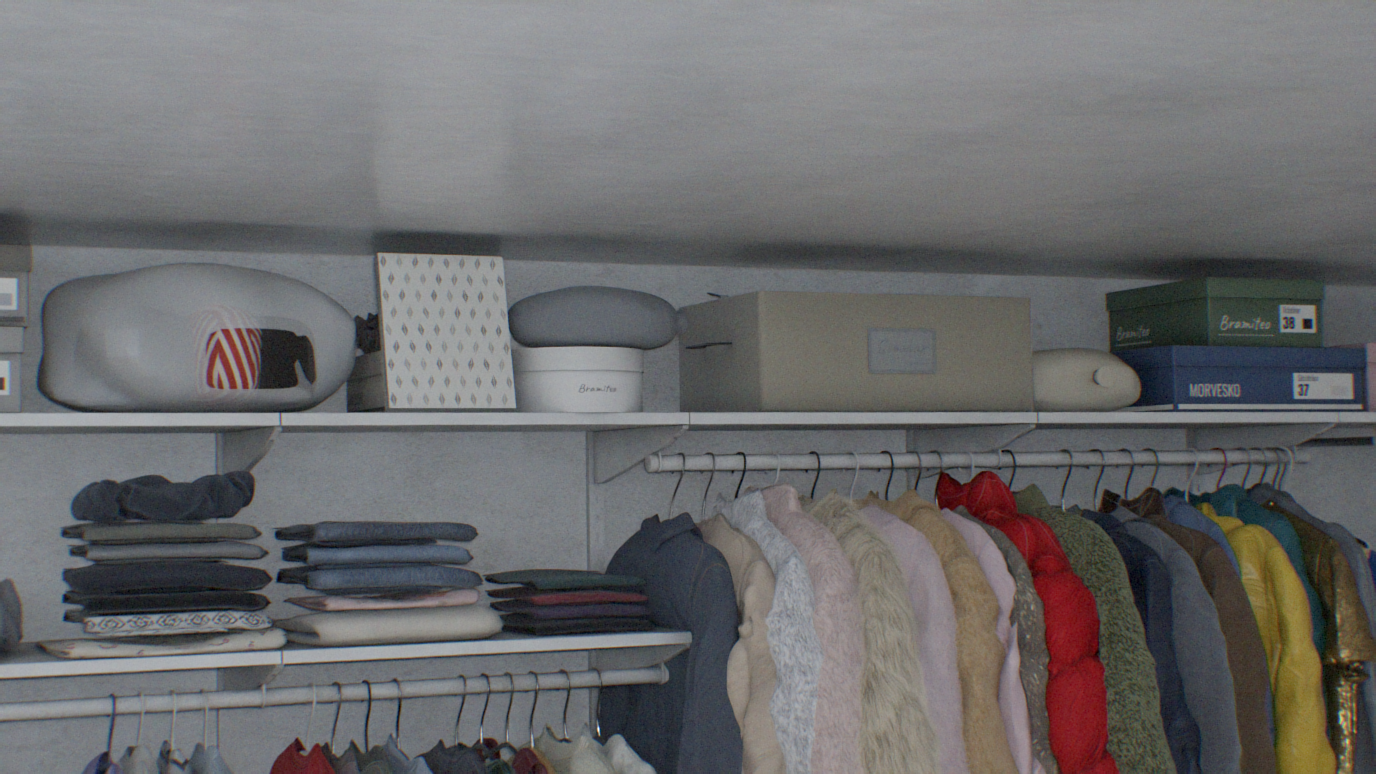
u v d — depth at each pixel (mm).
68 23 1641
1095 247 3375
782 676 2956
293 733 3256
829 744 2915
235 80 1880
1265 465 3662
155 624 2786
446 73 1862
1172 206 2870
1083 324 3888
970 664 3054
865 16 1656
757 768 2946
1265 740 3275
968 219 2980
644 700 3258
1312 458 4092
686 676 2987
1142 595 3310
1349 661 3389
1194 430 3959
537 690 3096
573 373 3030
